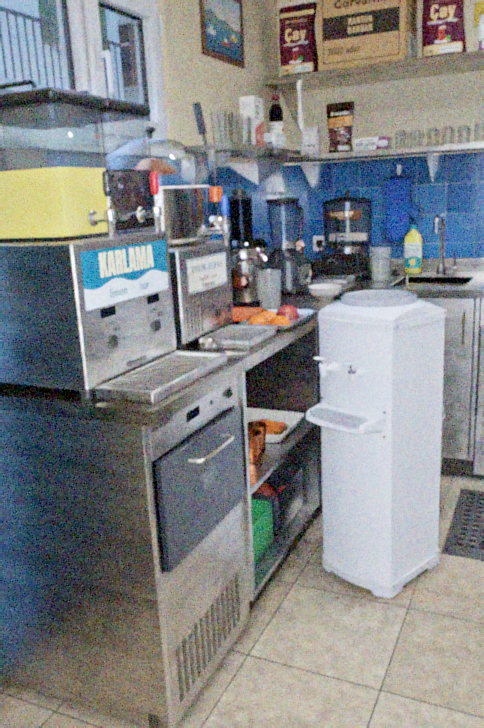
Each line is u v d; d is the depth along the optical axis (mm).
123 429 1452
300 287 2960
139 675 1624
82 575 1621
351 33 3056
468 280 3257
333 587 2298
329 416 2112
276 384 2602
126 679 1647
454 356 2946
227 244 1985
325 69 3143
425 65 2974
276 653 1982
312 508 2627
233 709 1773
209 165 2400
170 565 1566
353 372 2020
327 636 2046
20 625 1769
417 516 2264
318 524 2740
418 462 2214
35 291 1498
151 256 1711
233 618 1974
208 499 1726
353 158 3403
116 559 1559
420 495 2256
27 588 1719
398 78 3287
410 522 2239
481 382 2928
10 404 1579
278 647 2007
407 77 3271
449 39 2987
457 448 3044
